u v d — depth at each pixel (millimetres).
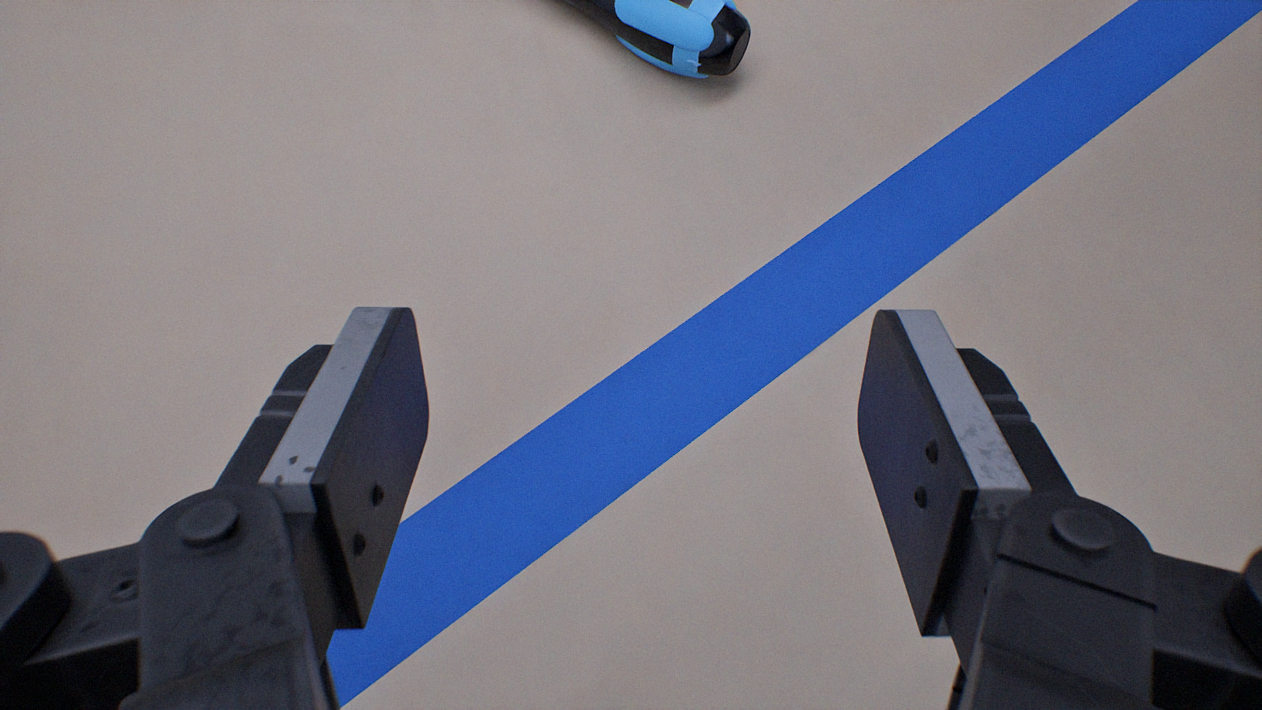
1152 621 69
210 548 76
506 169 289
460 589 238
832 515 250
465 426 255
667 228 283
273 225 278
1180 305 281
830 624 239
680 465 254
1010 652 67
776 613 239
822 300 276
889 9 323
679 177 291
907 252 284
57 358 258
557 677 230
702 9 282
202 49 302
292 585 73
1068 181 297
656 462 253
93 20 305
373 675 229
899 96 308
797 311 274
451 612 235
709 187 290
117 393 255
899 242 285
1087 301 280
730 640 236
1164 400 268
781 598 241
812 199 290
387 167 287
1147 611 70
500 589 238
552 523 246
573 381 262
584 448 254
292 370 108
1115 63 317
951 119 305
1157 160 302
